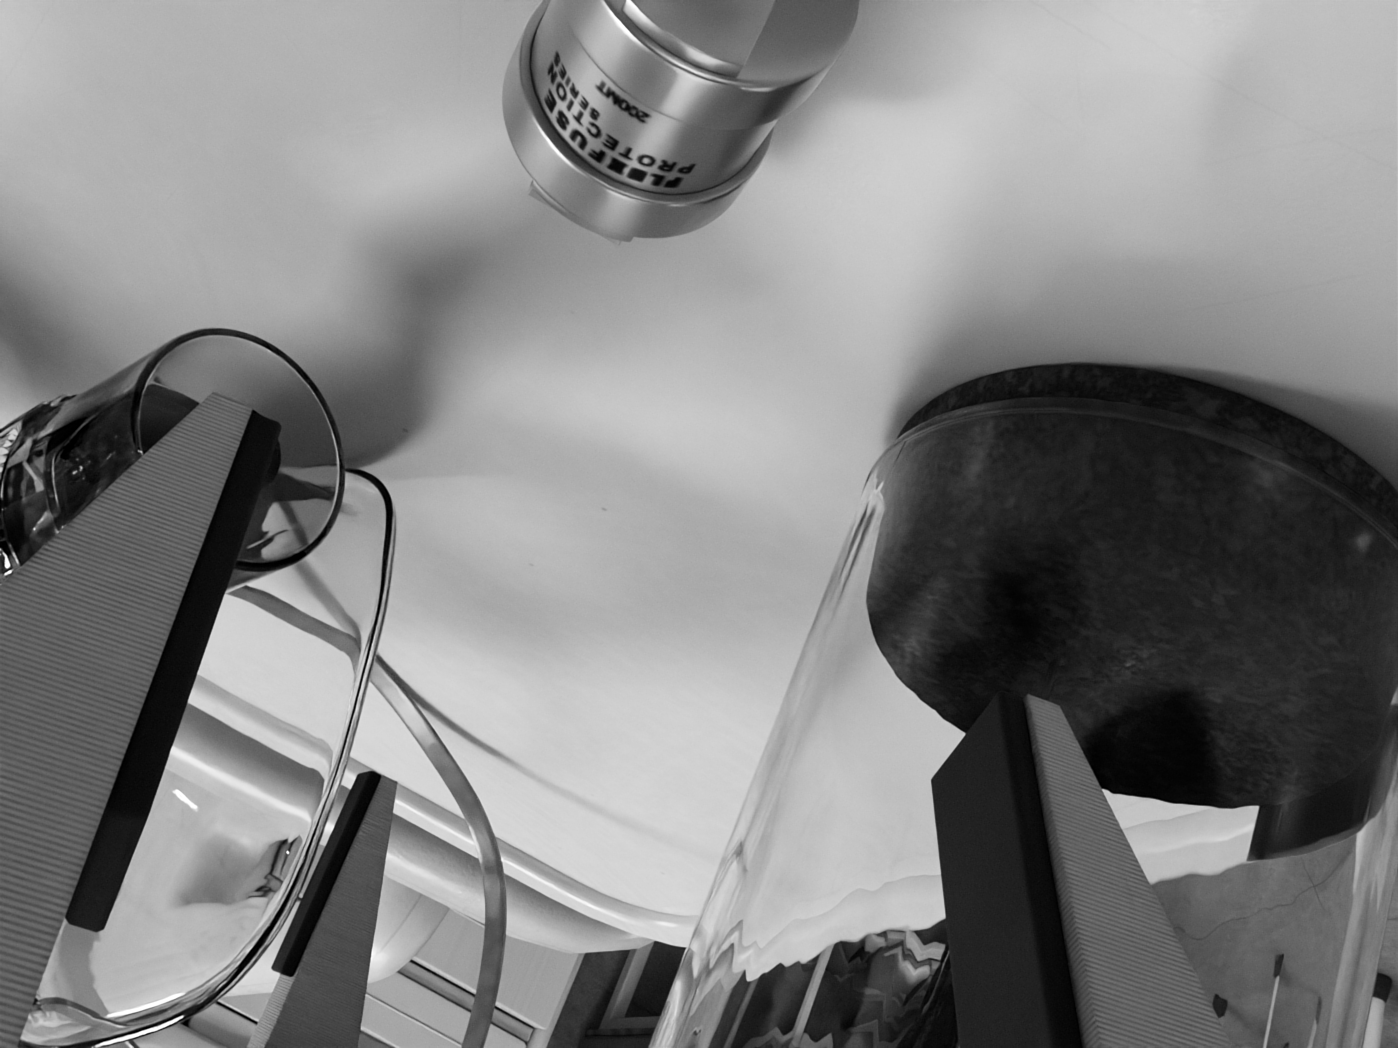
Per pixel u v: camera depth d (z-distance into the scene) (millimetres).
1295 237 200
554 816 456
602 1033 2889
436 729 435
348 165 254
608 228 195
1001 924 111
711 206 195
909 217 220
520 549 336
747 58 170
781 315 246
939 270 227
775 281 241
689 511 301
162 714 90
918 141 209
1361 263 199
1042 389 232
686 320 256
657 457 290
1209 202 200
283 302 293
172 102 257
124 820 85
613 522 314
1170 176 199
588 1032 2930
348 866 271
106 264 304
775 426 270
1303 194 194
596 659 365
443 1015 2332
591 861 476
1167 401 224
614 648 358
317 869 277
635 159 185
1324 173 191
